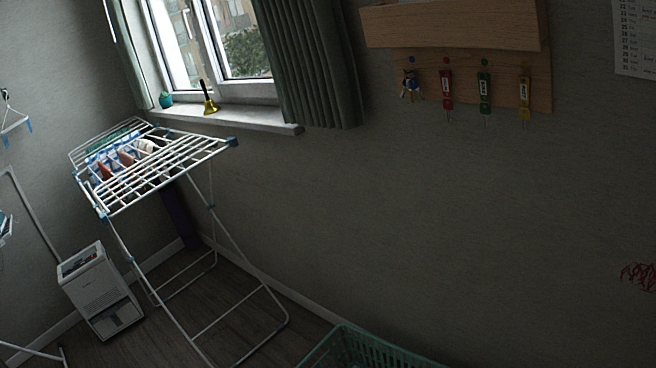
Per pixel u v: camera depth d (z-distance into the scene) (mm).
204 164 1848
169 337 1810
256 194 1587
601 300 663
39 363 1674
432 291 1092
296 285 1795
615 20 412
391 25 645
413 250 1062
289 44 886
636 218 534
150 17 1798
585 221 630
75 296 1642
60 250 1904
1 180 1554
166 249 2471
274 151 1315
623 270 593
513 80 606
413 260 1084
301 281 1726
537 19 454
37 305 1792
